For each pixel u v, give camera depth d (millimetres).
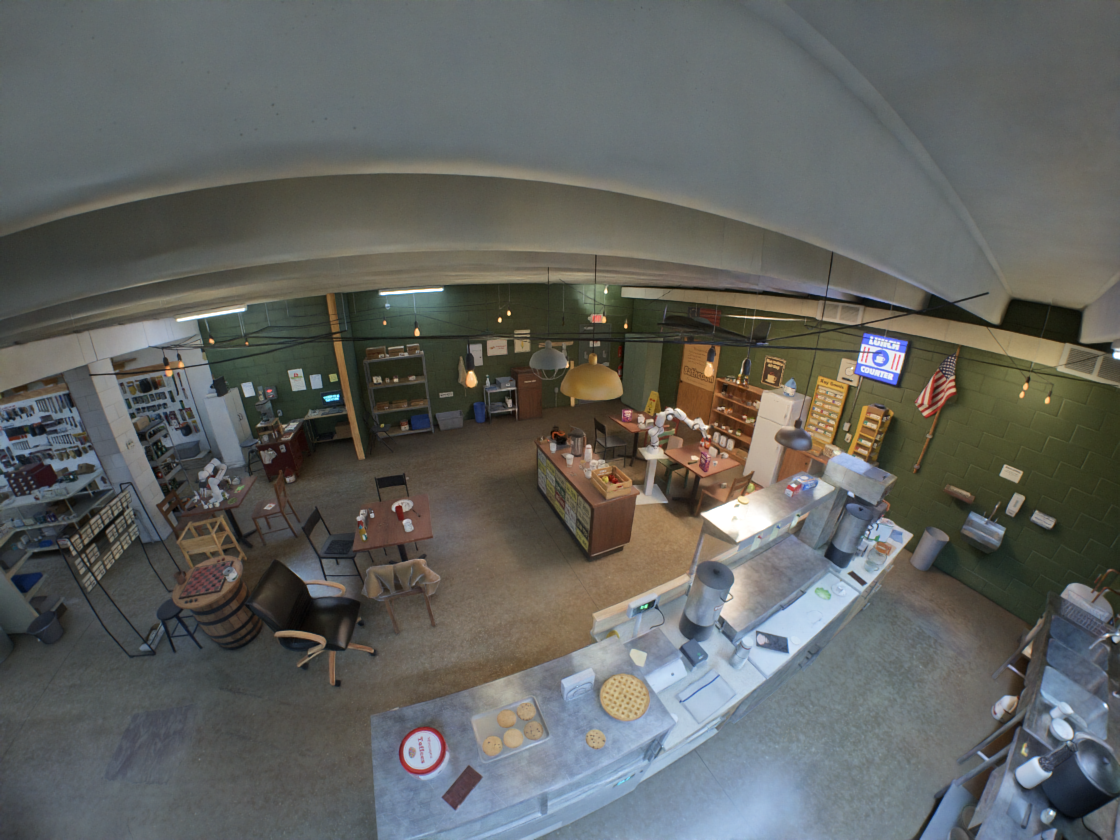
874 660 2206
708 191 428
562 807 1192
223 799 1301
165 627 2107
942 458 2942
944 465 2924
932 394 2987
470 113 281
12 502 2454
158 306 1720
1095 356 1325
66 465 4257
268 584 2119
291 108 220
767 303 4618
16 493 2578
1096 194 324
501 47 257
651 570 3559
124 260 633
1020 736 814
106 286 637
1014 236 774
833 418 4171
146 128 171
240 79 189
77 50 107
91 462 4520
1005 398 2260
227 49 171
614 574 3529
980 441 2538
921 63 286
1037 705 897
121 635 2127
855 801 1318
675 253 1355
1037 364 1933
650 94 329
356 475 5414
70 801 847
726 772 1690
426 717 1207
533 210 1073
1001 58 201
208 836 1078
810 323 4364
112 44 121
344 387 5387
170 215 650
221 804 1270
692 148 380
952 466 2839
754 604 1952
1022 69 195
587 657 1505
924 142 487
